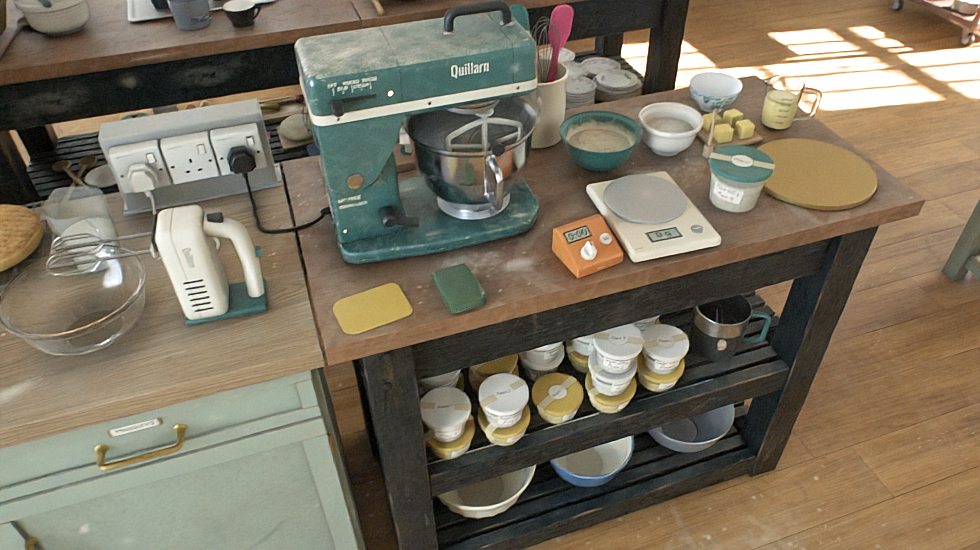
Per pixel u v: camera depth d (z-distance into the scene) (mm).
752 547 1903
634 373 1585
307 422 1284
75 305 1234
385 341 1187
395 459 1449
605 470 1946
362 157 1180
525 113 1337
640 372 1674
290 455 1334
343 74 1084
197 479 1291
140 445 1193
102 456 1153
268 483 1364
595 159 1462
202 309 1174
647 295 1421
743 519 1963
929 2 4283
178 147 1347
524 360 1685
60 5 1983
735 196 1382
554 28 1503
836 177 1480
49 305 1234
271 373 1147
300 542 1519
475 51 1135
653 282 1322
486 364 1617
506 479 1929
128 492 1253
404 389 1325
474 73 1151
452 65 1130
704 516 1971
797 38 4266
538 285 1262
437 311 1215
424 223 1344
